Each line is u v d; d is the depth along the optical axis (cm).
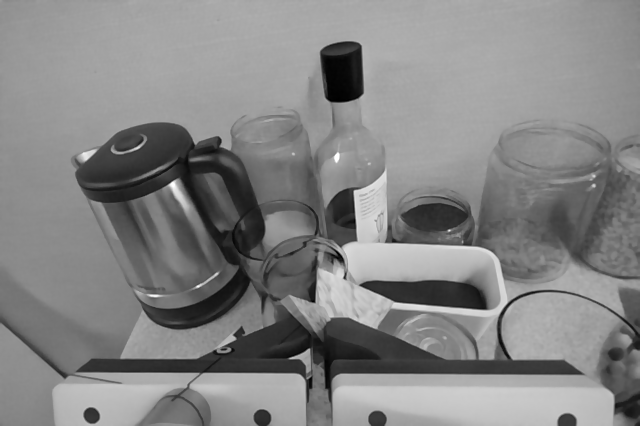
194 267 44.7
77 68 46.8
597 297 43.5
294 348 11.2
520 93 42.7
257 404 6.3
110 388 6.4
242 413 6.3
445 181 51.4
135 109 49.6
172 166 39.1
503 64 40.9
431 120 46.0
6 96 50.5
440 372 6.5
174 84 46.7
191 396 6.2
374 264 45.7
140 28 42.7
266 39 42.0
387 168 51.1
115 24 42.8
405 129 47.1
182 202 40.8
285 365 6.9
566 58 39.8
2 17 43.7
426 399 6.1
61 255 71.8
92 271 74.0
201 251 44.4
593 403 5.9
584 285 44.8
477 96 43.4
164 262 43.0
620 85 40.9
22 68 47.6
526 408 6.0
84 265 73.1
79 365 102.8
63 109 50.8
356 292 14.7
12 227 68.1
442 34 39.6
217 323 50.1
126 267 44.8
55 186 60.3
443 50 40.7
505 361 6.9
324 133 48.7
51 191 61.1
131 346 49.8
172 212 40.5
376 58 42.0
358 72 37.2
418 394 6.1
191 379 6.5
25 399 94.2
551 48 39.3
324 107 46.4
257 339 11.4
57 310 85.2
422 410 6.1
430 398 6.1
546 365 6.7
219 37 42.4
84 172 39.3
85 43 44.6
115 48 44.6
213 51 43.5
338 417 6.2
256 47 42.7
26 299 83.6
